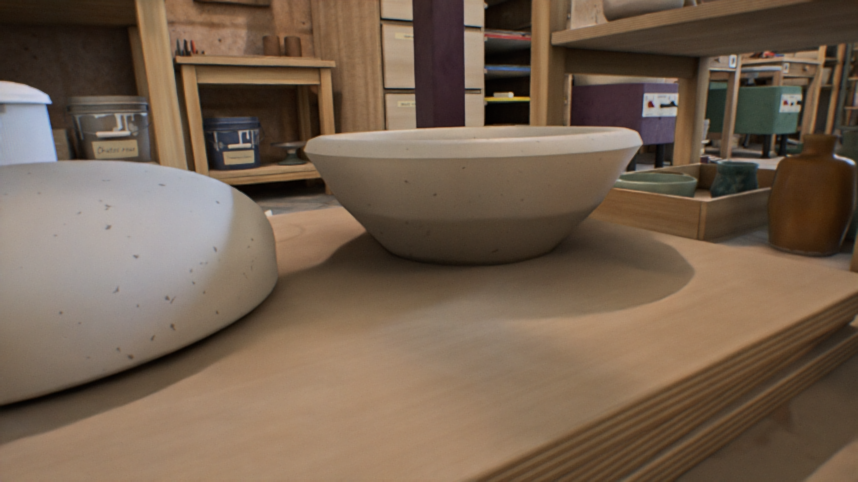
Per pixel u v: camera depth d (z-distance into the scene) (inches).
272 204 73.25
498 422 4.51
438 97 19.74
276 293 7.96
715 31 26.14
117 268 5.23
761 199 27.41
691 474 5.77
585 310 6.98
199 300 5.89
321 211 14.74
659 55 36.89
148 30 53.84
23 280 4.74
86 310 4.97
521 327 6.49
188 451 4.21
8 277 4.70
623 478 5.10
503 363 5.57
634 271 8.61
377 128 71.56
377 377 5.34
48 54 69.19
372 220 8.92
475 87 77.09
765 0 20.40
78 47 70.80
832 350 7.69
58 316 4.82
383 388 5.12
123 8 59.53
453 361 5.64
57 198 5.58
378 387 5.14
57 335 4.83
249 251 6.76
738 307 6.94
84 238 5.23
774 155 128.39
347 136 11.37
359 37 72.00
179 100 76.30
